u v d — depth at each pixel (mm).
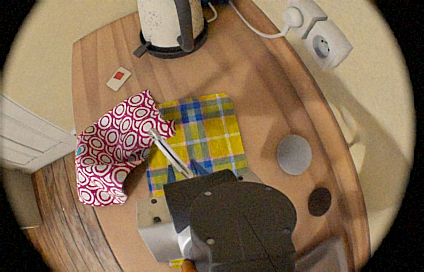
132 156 376
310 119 404
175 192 159
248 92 421
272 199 101
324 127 361
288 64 405
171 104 409
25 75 446
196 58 447
